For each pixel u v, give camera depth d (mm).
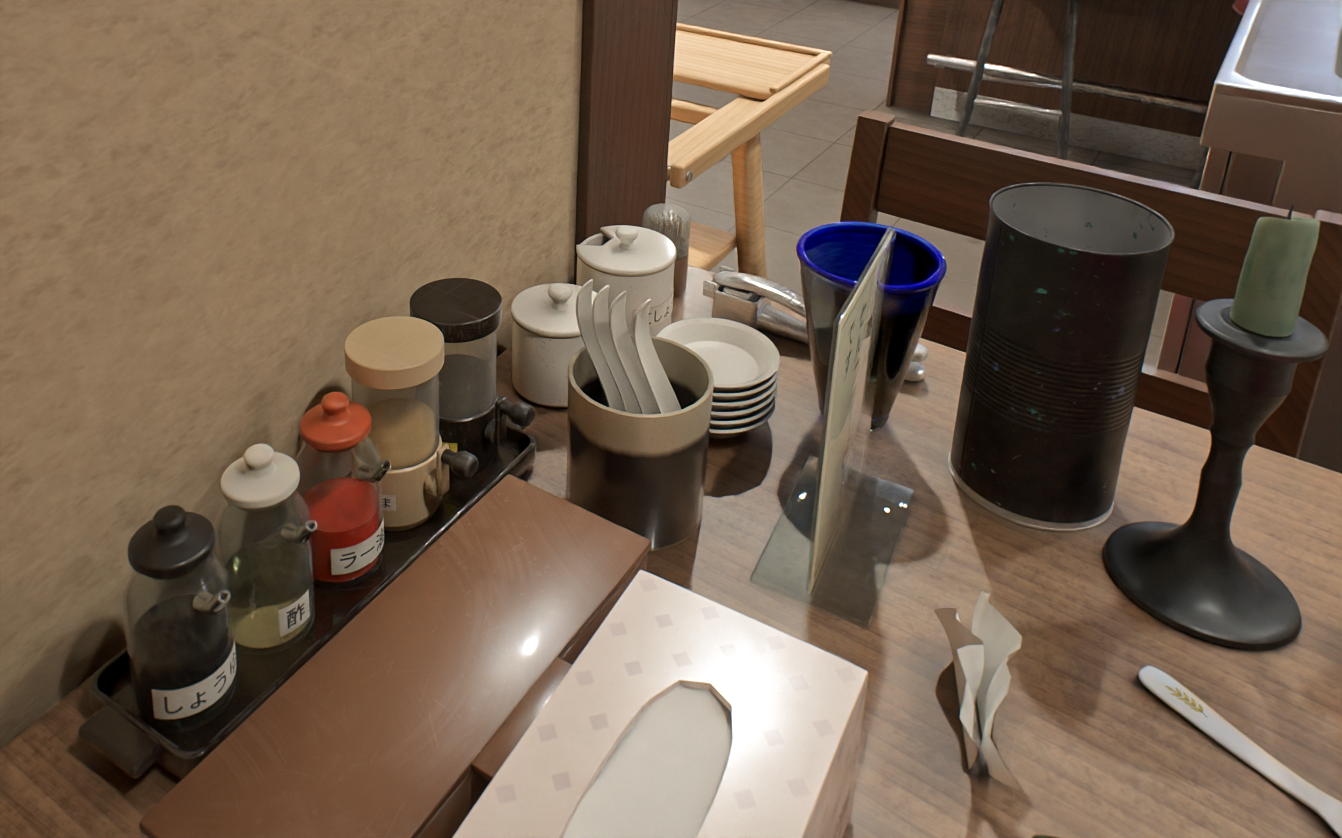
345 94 738
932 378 921
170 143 630
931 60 3301
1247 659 679
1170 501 797
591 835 478
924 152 1204
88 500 640
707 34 1721
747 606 697
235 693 630
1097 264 697
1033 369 734
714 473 807
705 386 750
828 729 520
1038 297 718
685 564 727
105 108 591
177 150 635
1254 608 698
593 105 990
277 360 741
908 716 631
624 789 495
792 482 801
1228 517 701
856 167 1243
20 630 623
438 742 534
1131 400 746
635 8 1015
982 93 3385
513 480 698
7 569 607
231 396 714
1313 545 766
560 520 667
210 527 601
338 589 697
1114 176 1109
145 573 577
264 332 725
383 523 712
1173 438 861
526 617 601
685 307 1012
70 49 568
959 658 595
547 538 654
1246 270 653
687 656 554
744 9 4547
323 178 739
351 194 765
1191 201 1074
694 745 517
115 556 666
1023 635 684
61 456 618
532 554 642
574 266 1051
